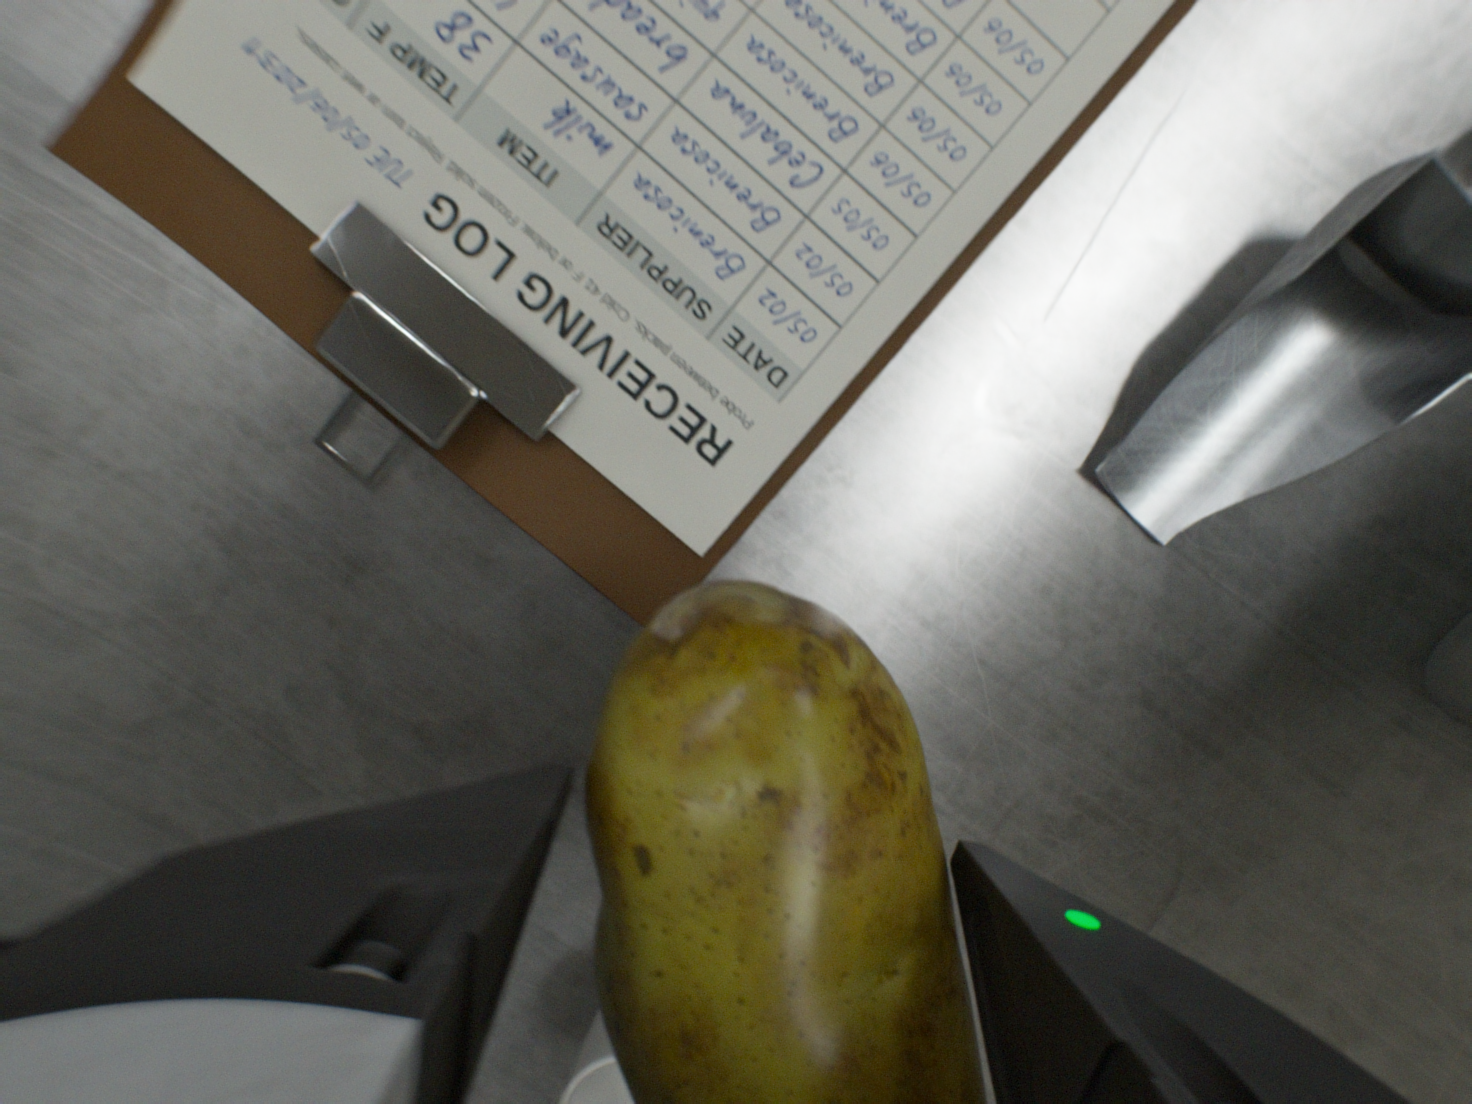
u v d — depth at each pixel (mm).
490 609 253
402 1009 57
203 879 69
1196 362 233
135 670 255
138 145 231
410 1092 57
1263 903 269
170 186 232
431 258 234
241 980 57
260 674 255
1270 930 271
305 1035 52
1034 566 253
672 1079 96
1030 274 241
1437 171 202
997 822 264
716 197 233
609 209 233
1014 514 250
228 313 240
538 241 234
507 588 252
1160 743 261
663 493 244
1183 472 248
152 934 61
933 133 231
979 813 264
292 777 260
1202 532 252
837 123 230
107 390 243
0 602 251
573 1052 275
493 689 256
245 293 236
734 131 230
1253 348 242
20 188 236
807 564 252
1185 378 235
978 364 244
